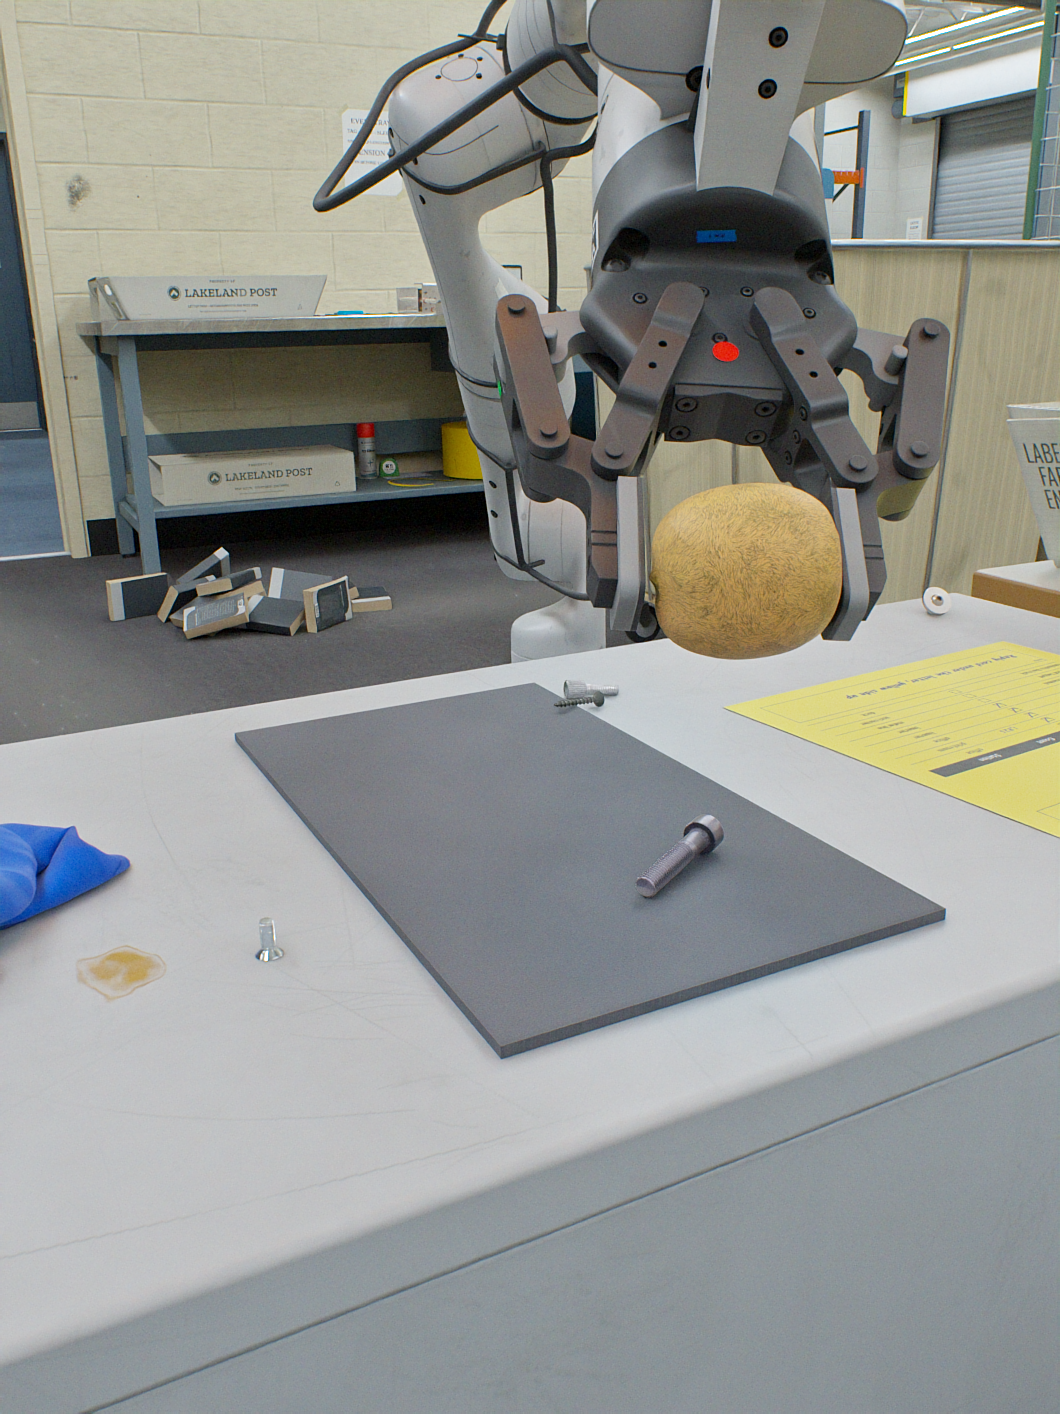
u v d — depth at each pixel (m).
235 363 4.309
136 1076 0.316
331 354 4.443
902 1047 0.332
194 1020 0.341
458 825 0.458
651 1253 0.311
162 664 2.903
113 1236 0.261
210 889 0.420
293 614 3.160
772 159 0.339
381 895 0.403
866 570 0.317
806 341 0.343
